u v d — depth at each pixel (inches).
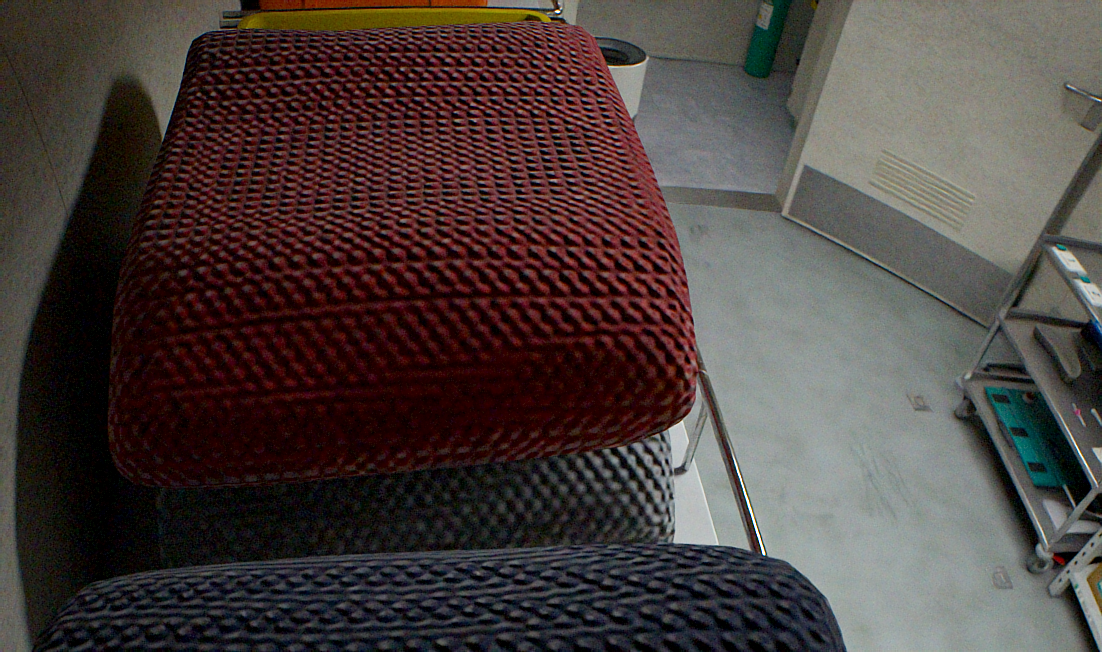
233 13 27.13
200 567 11.39
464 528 16.56
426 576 11.29
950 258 123.24
